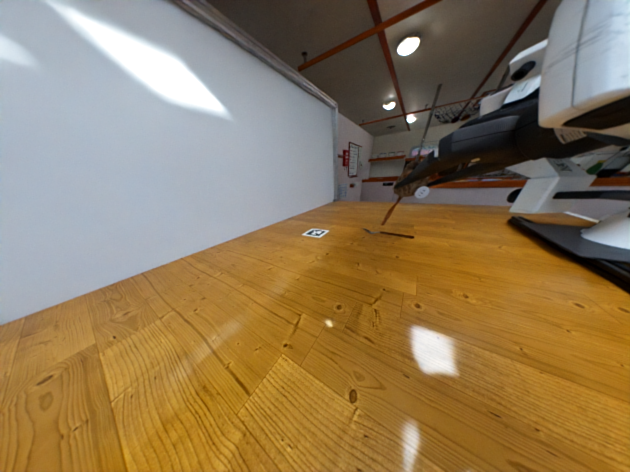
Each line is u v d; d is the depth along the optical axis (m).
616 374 0.168
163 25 0.342
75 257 0.332
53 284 0.319
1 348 0.242
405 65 1.109
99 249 0.356
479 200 1.565
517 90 0.211
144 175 0.382
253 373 0.190
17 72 0.240
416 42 0.884
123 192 0.362
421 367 0.185
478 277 0.327
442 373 0.179
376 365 0.190
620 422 0.138
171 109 0.388
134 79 0.330
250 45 0.469
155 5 0.326
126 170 0.356
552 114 0.065
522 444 0.130
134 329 0.259
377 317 0.252
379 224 0.694
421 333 0.223
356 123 2.338
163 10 0.336
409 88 1.428
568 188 0.107
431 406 0.154
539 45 0.177
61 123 0.279
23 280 0.291
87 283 0.356
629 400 0.150
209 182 0.506
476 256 0.403
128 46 0.313
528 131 0.105
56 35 0.256
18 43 0.235
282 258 0.456
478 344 0.205
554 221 0.598
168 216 0.443
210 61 0.424
